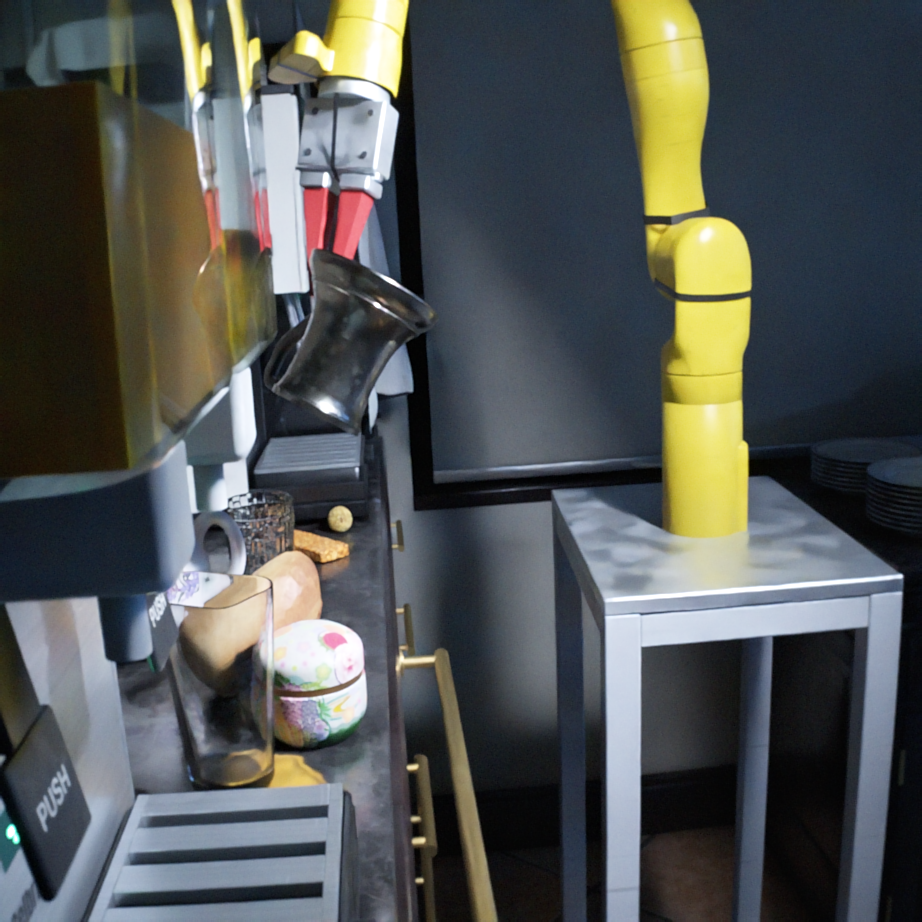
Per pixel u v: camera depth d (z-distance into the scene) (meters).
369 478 1.681
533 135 2.050
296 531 1.346
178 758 0.790
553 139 2.054
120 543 0.287
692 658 2.300
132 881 0.501
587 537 1.179
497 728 2.301
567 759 1.438
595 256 2.103
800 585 0.981
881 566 1.012
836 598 0.988
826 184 2.104
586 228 2.092
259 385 1.622
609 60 2.031
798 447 2.201
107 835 0.544
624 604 0.981
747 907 1.491
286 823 0.551
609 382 2.154
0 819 0.396
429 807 0.990
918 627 1.618
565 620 1.399
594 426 2.169
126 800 0.589
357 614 1.081
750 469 2.236
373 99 0.894
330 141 0.905
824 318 2.157
